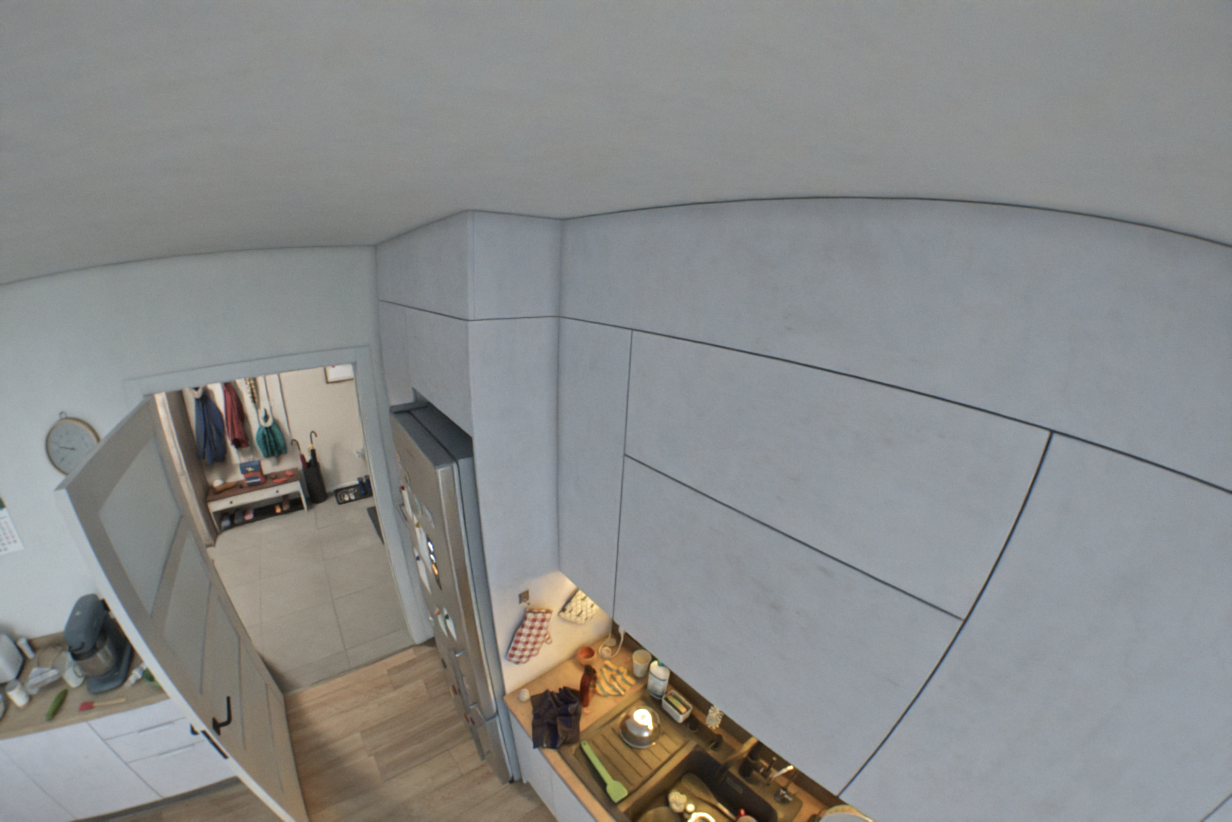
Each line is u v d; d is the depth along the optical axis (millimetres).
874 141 314
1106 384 326
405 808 1539
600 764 1206
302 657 2282
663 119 343
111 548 734
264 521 3653
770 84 249
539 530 1345
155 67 140
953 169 327
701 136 379
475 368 1032
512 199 779
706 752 1271
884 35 160
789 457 697
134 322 1155
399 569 2361
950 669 510
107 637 1052
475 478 1152
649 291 877
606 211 906
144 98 167
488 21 186
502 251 984
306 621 2586
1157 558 282
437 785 1693
